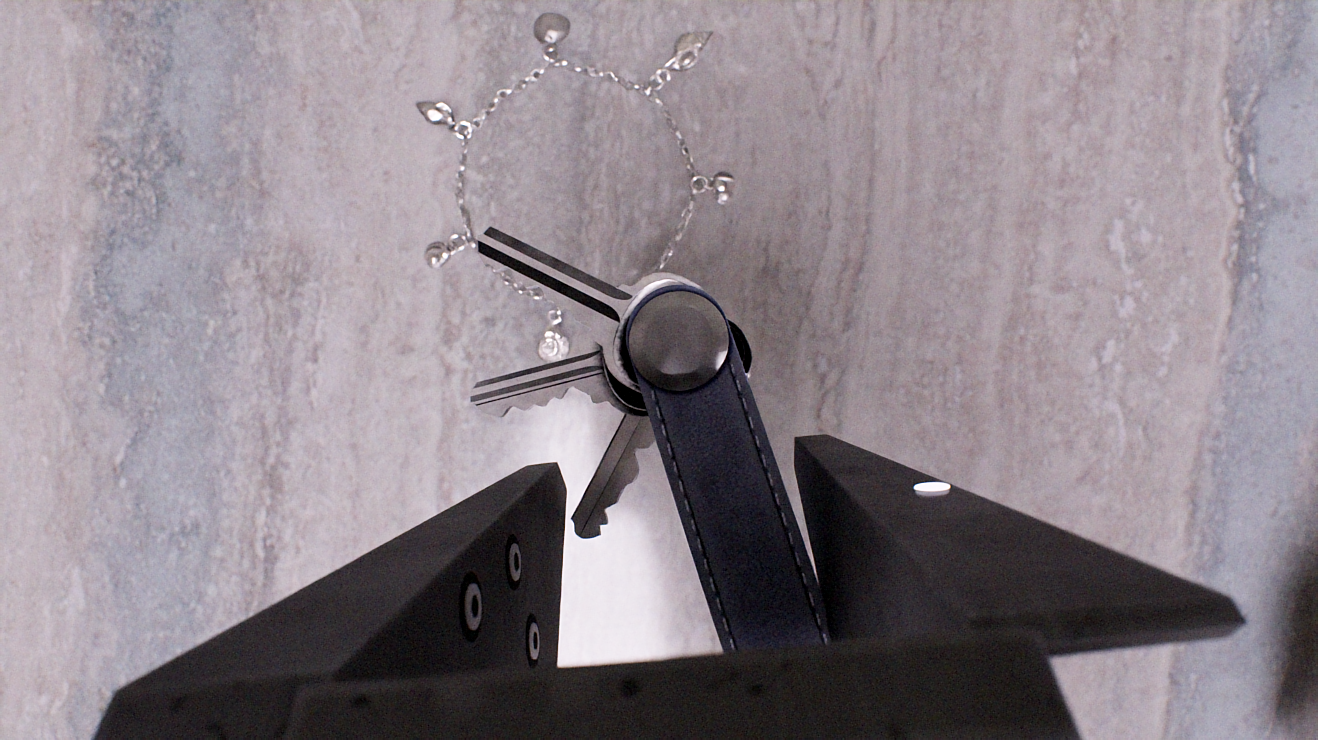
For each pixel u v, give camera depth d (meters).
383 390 0.246
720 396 0.139
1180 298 0.233
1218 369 0.234
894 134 0.236
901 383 0.238
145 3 0.245
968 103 0.234
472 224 0.243
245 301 0.247
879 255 0.237
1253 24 0.230
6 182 0.250
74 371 0.251
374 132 0.243
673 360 0.139
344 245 0.245
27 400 0.252
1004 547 0.069
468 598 0.088
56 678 0.255
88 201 0.249
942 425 0.238
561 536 0.148
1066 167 0.234
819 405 0.240
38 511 0.253
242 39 0.244
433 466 0.246
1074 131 0.233
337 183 0.245
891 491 0.095
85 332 0.250
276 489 0.249
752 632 0.131
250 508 0.250
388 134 0.243
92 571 0.253
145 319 0.249
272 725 0.055
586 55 0.239
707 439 0.137
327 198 0.245
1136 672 0.238
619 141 0.240
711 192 0.238
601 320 0.150
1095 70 0.232
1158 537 0.236
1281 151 0.230
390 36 0.242
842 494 0.101
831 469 0.113
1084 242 0.234
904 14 0.234
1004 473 0.238
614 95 0.239
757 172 0.238
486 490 0.129
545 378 0.154
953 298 0.237
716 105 0.238
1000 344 0.237
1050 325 0.236
